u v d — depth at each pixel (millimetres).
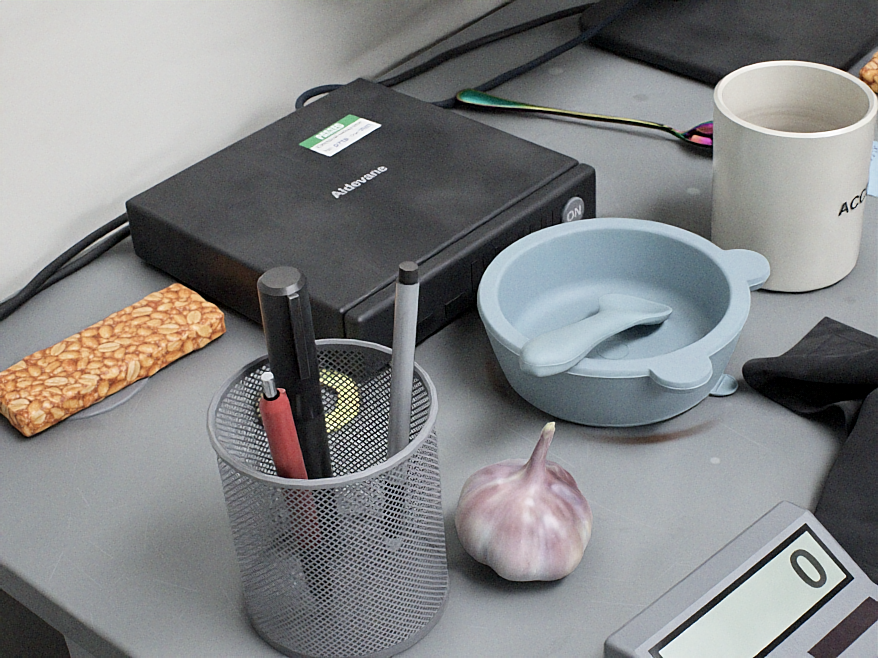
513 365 699
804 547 595
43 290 823
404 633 595
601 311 727
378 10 1028
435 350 759
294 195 810
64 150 857
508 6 1083
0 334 792
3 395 723
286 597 577
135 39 869
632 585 622
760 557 588
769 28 1003
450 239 767
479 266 770
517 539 603
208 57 920
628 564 632
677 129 925
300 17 971
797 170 733
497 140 845
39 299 816
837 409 704
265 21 947
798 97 793
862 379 678
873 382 678
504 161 826
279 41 964
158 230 805
